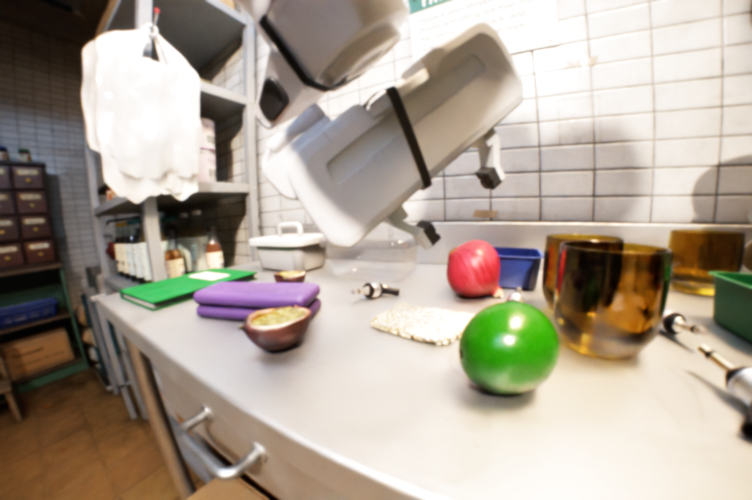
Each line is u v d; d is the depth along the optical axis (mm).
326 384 171
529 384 123
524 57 421
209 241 1067
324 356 210
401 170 171
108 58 391
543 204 459
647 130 346
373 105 151
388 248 613
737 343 148
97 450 882
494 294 319
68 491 691
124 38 416
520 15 403
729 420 92
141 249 750
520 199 480
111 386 1285
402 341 230
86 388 1292
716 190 308
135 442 953
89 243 1732
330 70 144
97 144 415
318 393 161
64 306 1570
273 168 165
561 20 375
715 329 172
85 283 1713
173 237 920
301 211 768
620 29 333
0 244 1129
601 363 157
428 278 447
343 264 616
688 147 319
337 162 163
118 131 432
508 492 85
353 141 159
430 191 572
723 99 283
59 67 1418
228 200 949
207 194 736
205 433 267
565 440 103
